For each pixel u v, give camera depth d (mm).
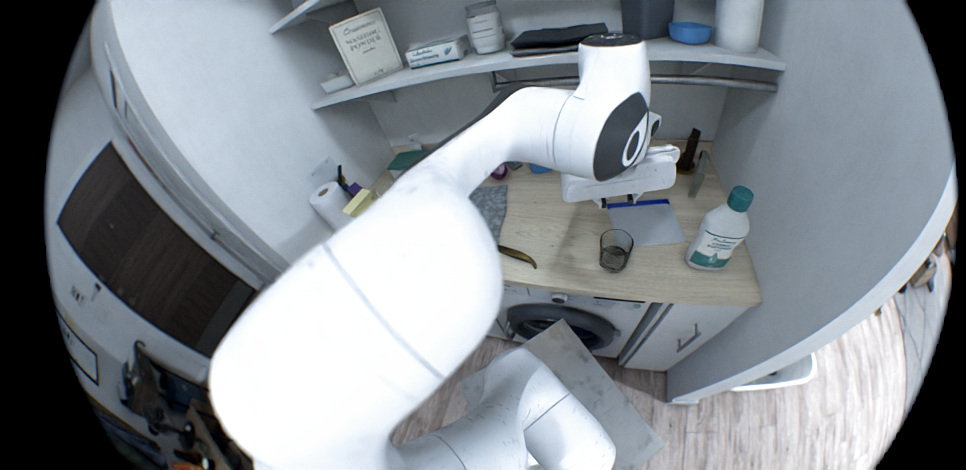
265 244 804
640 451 472
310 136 926
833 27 214
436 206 139
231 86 600
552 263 738
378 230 122
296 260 896
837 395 626
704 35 485
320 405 80
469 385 686
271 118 760
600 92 234
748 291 529
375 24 745
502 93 298
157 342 1089
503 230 866
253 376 74
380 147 1308
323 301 95
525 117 273
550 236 808
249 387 72
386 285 105
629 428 520
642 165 383
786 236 442
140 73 304
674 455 838
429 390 115
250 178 713
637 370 1182
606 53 234
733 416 861
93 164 609
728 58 449
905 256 120
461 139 247
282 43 736
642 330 841
